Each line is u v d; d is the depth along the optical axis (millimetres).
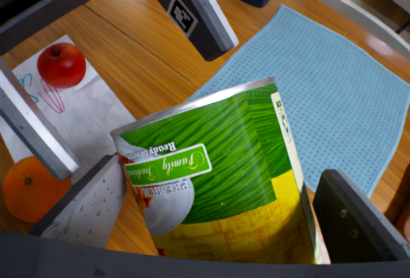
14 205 223
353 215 73
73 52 316
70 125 331
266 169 85
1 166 305
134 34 398
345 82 378
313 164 324
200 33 109
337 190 87
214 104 79
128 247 278
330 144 336
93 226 80
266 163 85
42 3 90
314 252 98
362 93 372
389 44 512
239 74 372
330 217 89
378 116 357
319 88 371
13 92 70
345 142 338
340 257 77
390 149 336
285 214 88
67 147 92
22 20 88
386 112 361
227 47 105
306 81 374
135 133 85
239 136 81
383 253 57
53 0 92
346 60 396
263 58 387
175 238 89
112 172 96
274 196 86
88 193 76
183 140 80
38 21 98
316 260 98
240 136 81
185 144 80
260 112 86
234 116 81
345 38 415
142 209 98
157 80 364
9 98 69
